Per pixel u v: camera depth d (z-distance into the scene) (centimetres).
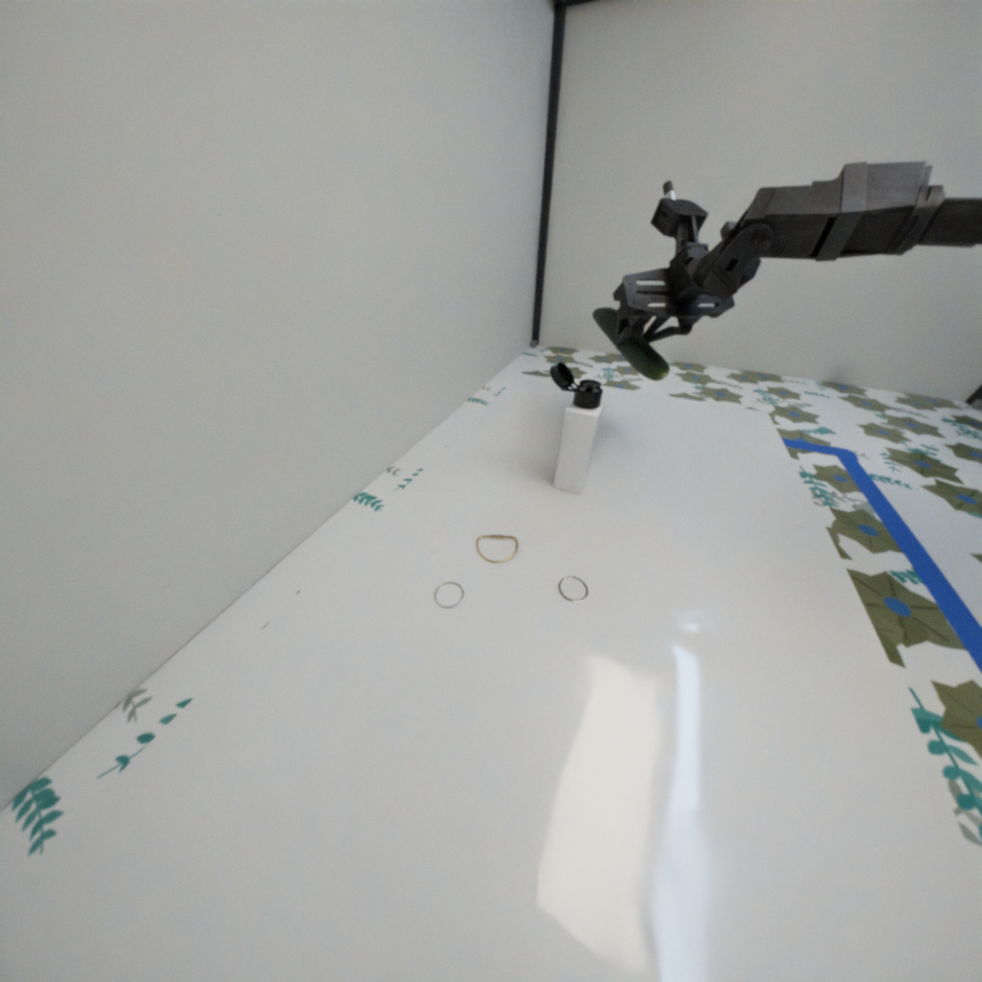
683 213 34.0
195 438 26.3
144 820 20.0
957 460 52.7
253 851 19.2
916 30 46.6
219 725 24.5
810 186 24.8
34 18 13.9
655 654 28.9
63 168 16.5
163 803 20.8
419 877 18.5
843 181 23.7
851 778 21.6
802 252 26.3
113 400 21.2
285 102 25.3
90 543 21.8
